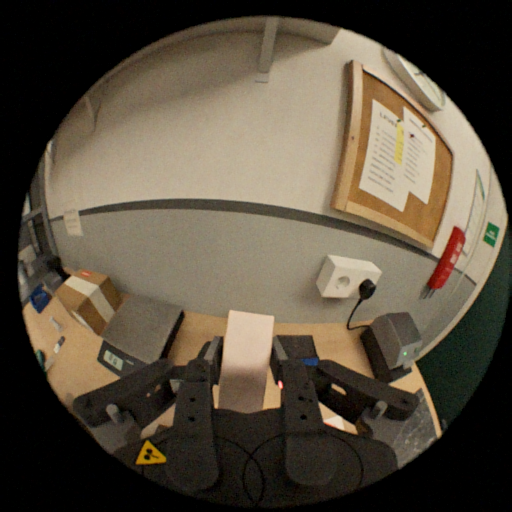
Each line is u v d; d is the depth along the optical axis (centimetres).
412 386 16.7
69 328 13.1
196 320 35.8
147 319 27.0
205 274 31.2
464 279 36.6
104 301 23.7
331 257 27.8
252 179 21.4
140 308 28.9
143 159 17.0
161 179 19.9
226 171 20.5
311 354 31.2
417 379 17.8
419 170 15.5
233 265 29.9
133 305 28.7
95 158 12.7
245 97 13.2
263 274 31.2
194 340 30.3
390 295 37.0
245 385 7.1
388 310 41.7
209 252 28.3
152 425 9.3
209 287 33.2
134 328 23.4
